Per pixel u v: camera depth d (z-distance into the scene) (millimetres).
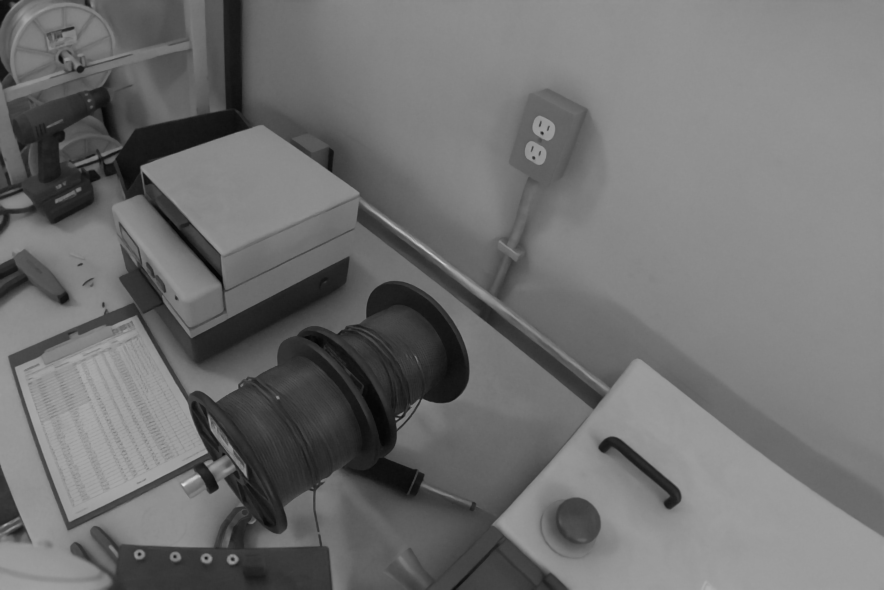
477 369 800
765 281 515
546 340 759
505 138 752
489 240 863
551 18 605
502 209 814
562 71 629
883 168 400
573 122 614
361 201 982
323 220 757
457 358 564
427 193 935
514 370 802
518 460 686
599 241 693
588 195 678
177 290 678
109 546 548
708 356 610
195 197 741
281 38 1072
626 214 641
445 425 724
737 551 356
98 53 1167
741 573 343
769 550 357
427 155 895
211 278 695
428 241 986
